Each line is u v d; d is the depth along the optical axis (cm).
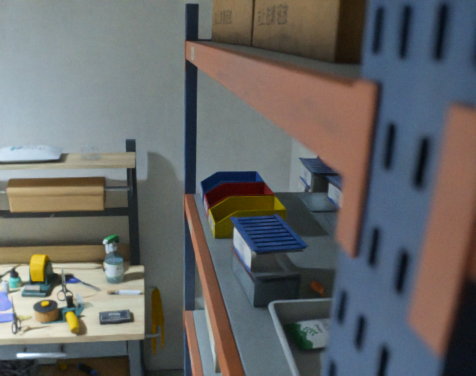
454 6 15.4
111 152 199.6
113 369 221.3
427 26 17.1
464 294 15.7
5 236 214.2
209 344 137.4
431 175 17.3
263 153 218.7
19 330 167.7
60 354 168.2
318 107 28.8
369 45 21.8
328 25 44.3
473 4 14.4
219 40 113.5
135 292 194.2
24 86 193.3
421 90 17.7
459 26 15.2
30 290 188.2
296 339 72.8
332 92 26.6
